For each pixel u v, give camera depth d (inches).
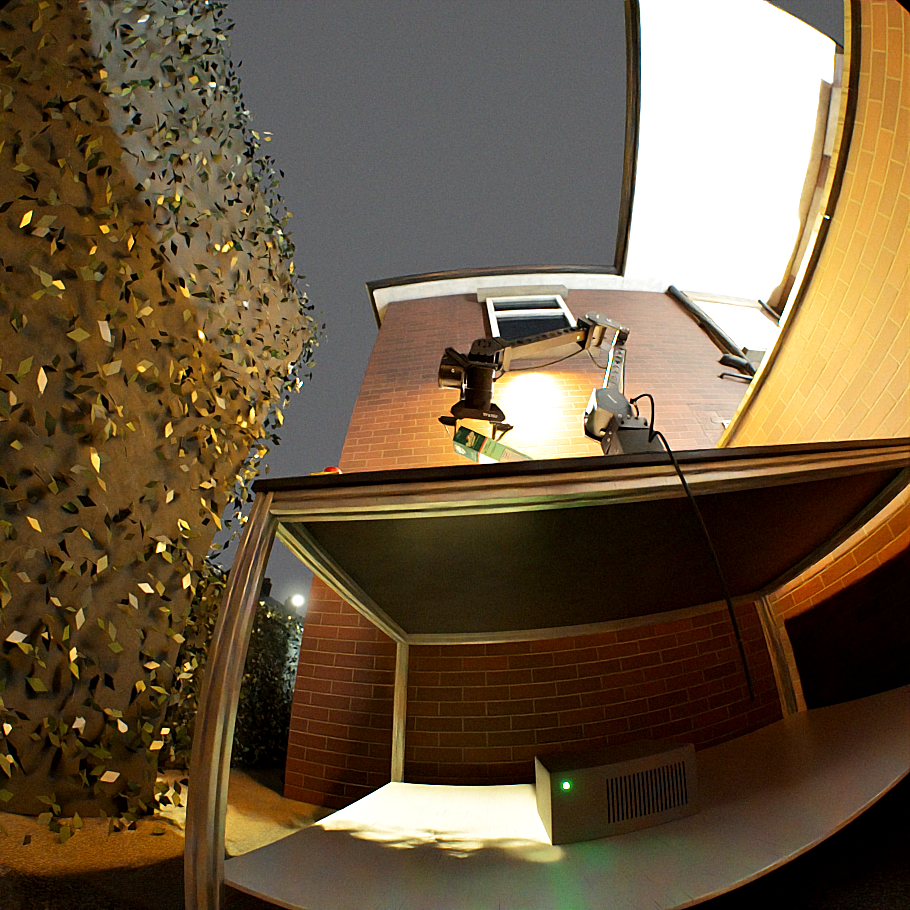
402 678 52.58
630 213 125.50
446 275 157.88
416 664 62.11
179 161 29.97
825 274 31.63
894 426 24.44
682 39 52.22
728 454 20.26
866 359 27.94
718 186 102.78
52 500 21.00
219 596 68.15
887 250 18.19
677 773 18.94
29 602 16.42
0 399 13.20
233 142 41.85
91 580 24.72
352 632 67.21
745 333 124.69
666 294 151.73
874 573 27.65
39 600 17.64
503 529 27.35
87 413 25.75
